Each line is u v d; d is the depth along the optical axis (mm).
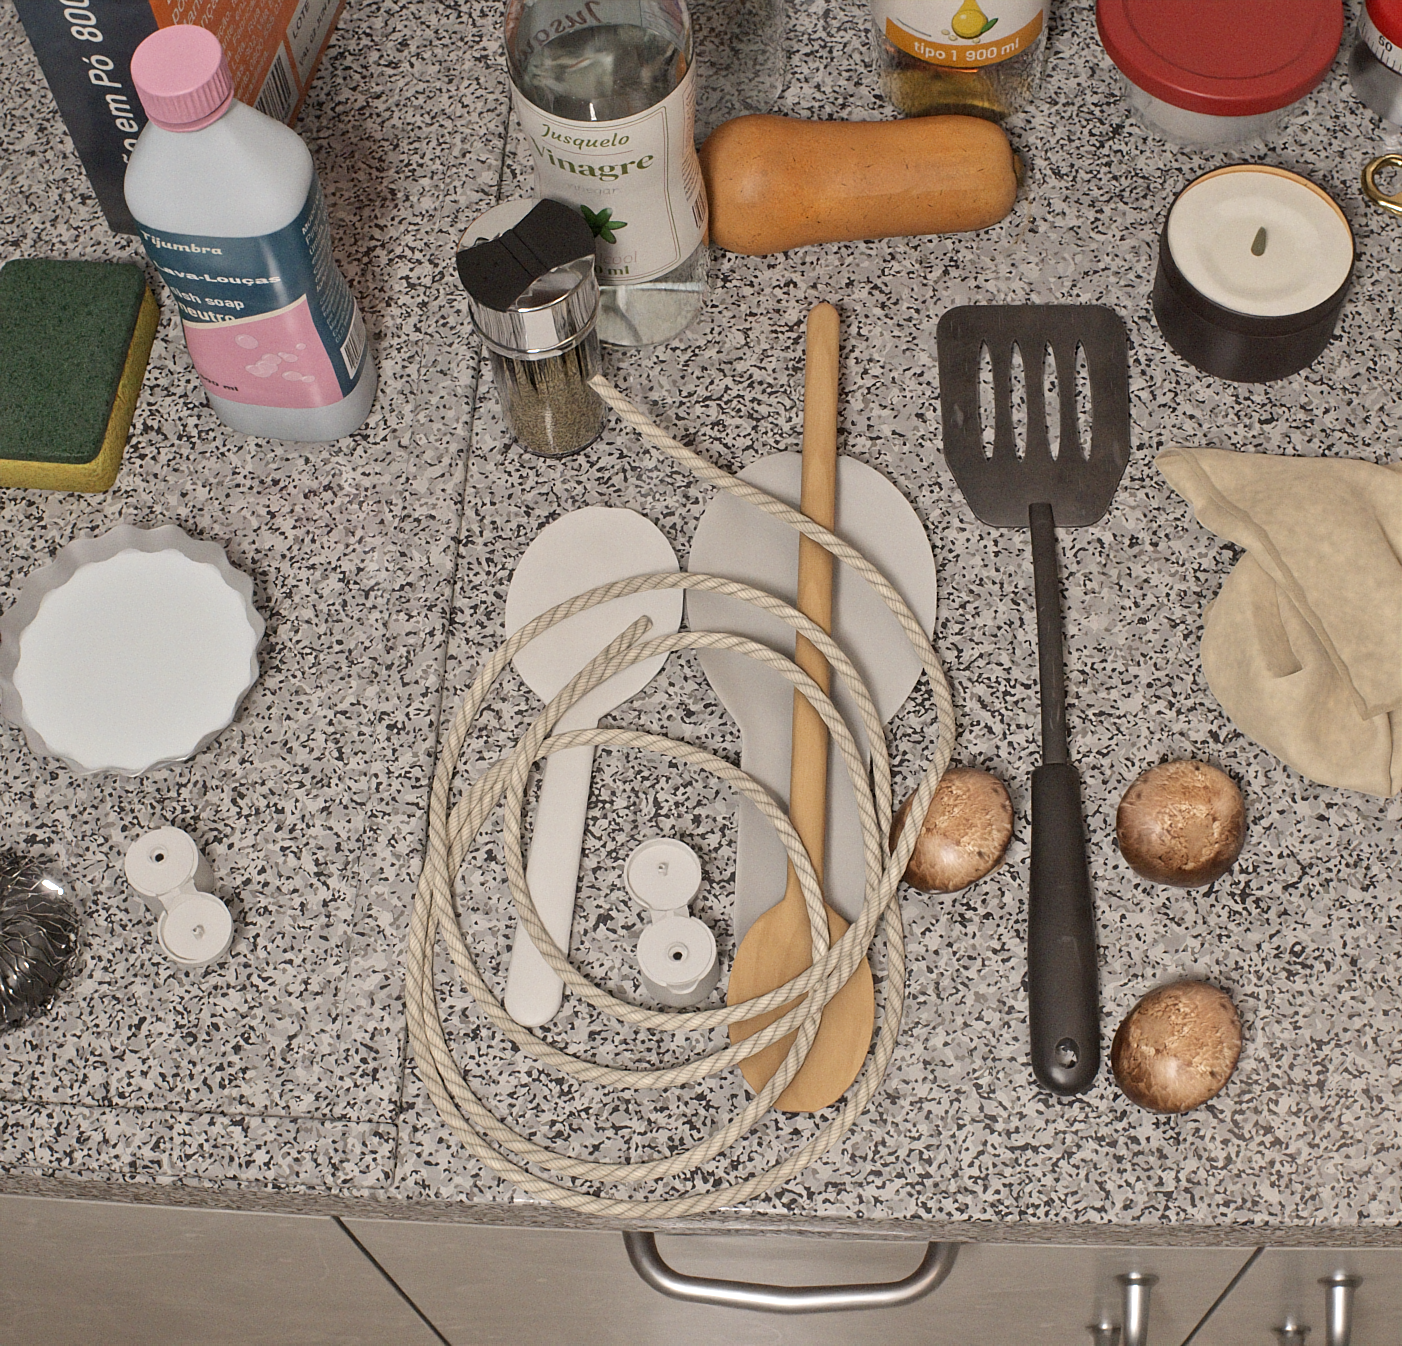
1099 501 951
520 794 893
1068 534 949
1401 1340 1201
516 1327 1248
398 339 1001
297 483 973
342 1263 1116
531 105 859
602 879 894
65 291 981
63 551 934
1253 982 867
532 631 923
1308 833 891
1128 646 927
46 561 962
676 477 967
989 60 989
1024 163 1028
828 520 924
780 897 880
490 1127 849
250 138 827
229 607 932
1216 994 833
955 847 859
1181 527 949
